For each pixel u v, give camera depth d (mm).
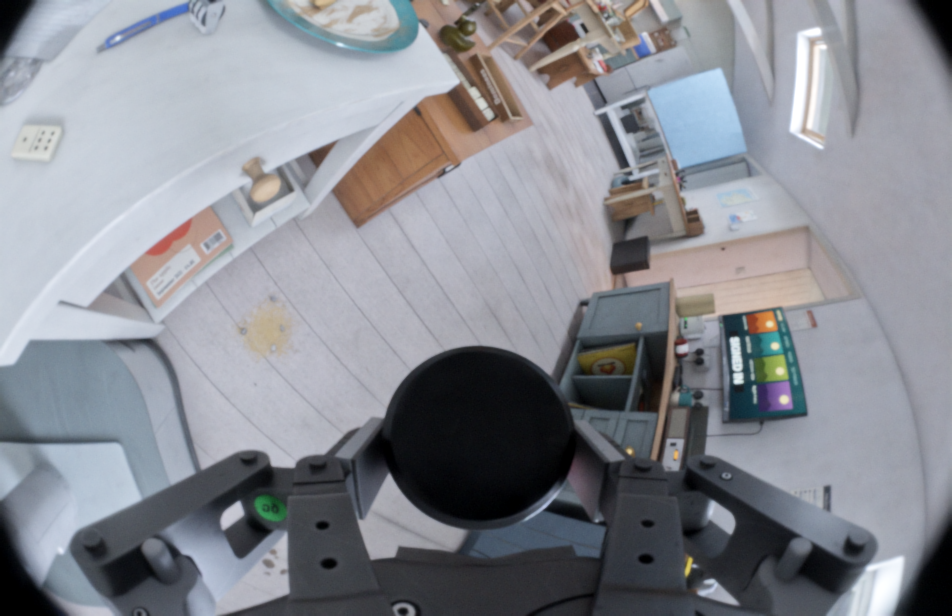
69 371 123
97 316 132
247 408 533
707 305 1216
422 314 960
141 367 259
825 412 630
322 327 714
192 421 425
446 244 1080
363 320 805
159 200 116
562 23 2307
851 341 691
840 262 987
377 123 371
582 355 1485
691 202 2765
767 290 2017
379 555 666
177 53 99
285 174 517
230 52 134
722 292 2341
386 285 876
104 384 169
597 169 2725
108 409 165
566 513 987
